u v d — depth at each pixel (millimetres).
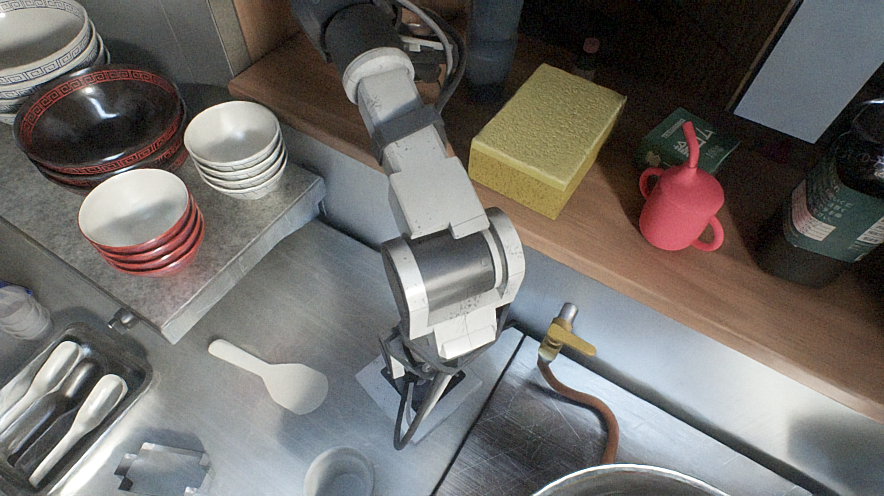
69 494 657
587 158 617
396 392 733
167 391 738
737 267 600
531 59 1199
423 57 562
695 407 722
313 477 624
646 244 613
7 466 667
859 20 1337
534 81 679
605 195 656
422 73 613
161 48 824
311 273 862
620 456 712
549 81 680
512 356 797
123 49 899
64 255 711
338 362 774
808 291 584
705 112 1115
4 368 748
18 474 663
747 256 609
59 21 820
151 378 713
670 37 1581
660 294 574
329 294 841
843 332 556
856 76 1546
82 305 811
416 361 565
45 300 813
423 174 368
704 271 594
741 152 712
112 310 808
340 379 759
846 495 677
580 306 701
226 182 694
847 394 522
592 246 608
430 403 437
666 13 1572
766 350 542
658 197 561
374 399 734
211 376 754
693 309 565
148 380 711
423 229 351
